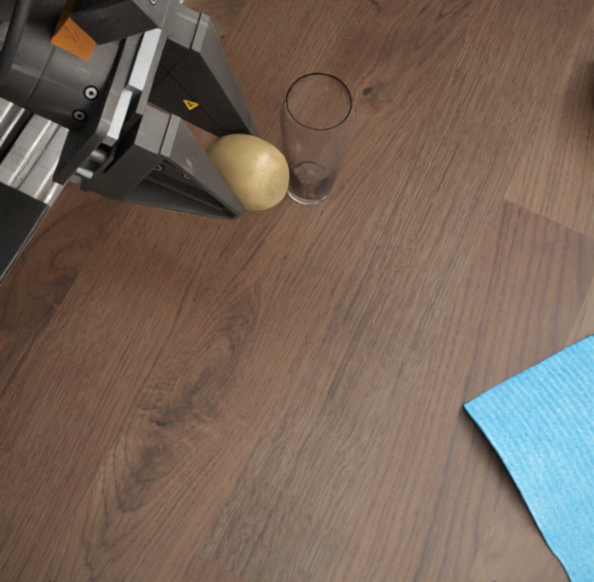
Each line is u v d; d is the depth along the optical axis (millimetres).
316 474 834
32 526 812
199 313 878
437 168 932
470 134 945
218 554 810
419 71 967
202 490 826
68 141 614
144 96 573
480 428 836
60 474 827
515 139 945
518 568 813
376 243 905
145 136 571
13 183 876
